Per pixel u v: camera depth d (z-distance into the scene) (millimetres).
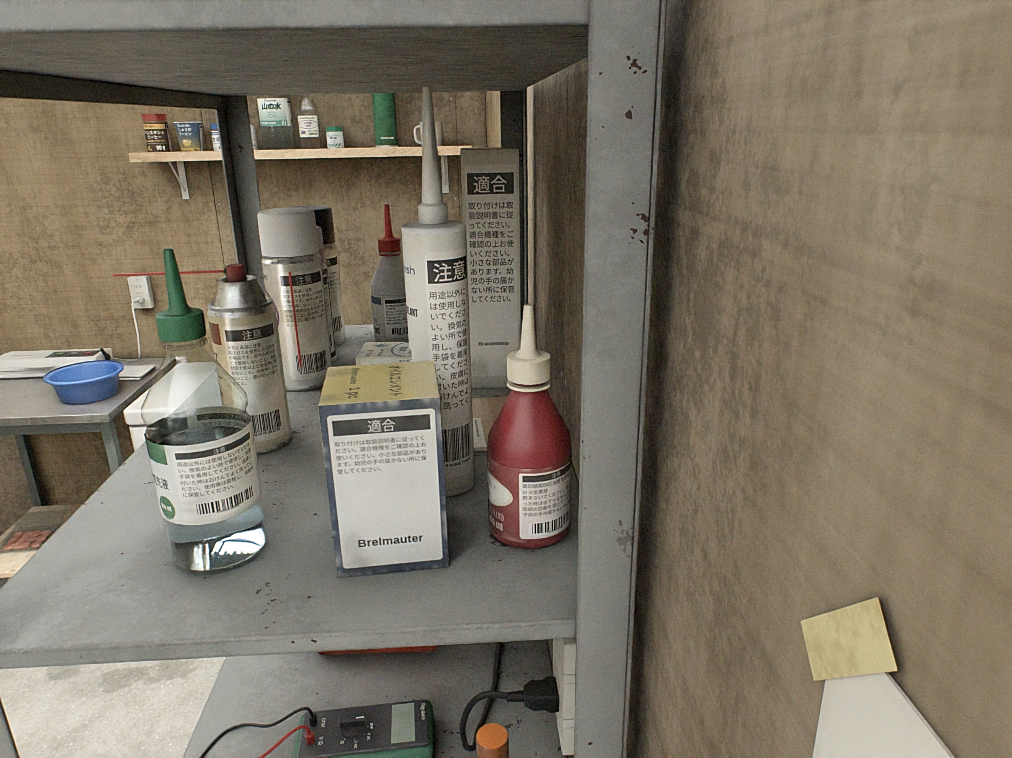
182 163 2619
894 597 185
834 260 208
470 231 760
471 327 796
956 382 158
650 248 358
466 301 547
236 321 622
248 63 485
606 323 370
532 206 1072
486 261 772
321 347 821
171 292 446
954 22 155
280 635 429
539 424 485
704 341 324
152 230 2699
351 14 319
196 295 2791
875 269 188
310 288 792
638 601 474
